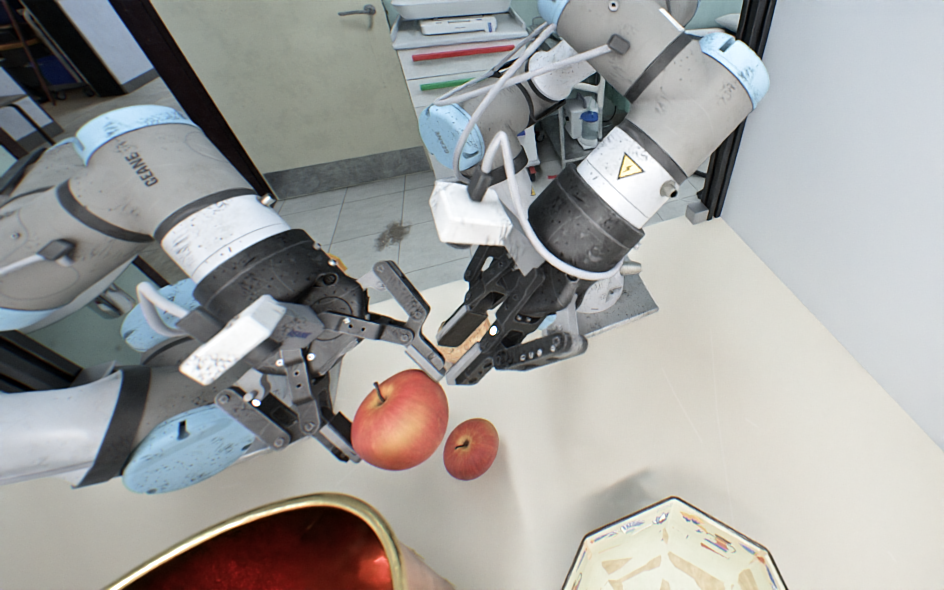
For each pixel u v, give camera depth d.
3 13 2.774
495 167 0.376
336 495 0.180
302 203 1.949
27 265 0.188
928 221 0.432
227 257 0.225
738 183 0.769
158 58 1.450
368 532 0.212
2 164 0.801
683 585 0.346
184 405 0.303
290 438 0.228
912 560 0.373
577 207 0.220
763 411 0.505
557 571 0.364
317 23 1.602
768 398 0.520
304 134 1.828
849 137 0.511
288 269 0.237
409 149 2.112
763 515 0.407
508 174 0.192
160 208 0.218
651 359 0.567
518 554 0.373
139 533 0.362
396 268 0.287
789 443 0.471
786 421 0.494
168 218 0.219
